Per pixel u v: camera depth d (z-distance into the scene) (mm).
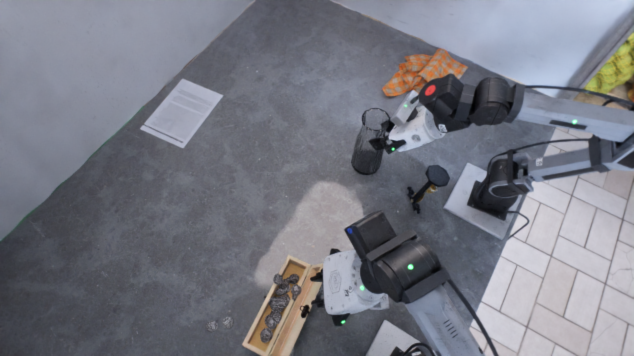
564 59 1140
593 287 1887
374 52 1328
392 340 906
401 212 1063
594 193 2115
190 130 1175
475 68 1301
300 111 1213
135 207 1060
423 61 1284
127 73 1102
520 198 1075
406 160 1137
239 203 1069
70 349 899
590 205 2083
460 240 1029
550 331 1794
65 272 979
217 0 1272
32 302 945
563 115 725
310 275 946
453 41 1297
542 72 1209
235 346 906
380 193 1088
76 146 1072
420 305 508
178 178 1102
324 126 1188
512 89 745
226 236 1026
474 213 1053
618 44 1003
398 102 1233
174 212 1055
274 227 1039
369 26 1384
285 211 1060
